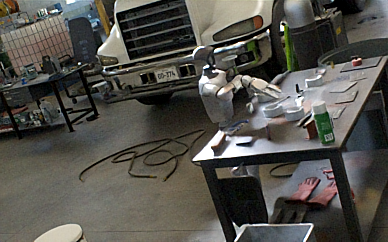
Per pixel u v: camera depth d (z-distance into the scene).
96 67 9.409
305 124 2.835
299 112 2.965
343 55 4.492
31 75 8.698
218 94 3.160
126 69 6.694
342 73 3.543
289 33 4.992
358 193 3.343
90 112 8.439
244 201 2.790
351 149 4.335
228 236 3.022
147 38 6.557
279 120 3.059
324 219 3.181
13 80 9.076
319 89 3.372
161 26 6.363
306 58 4.968
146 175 5.320
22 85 8.249
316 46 4.940
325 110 2.490
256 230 2.493
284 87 3.651
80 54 10.133
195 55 3.345
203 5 6.143
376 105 3.756
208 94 3.238
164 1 6.230
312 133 2.666
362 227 2.983
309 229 2.317
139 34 6.585
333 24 5.277
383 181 3.388
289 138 2.757
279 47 6.446
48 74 8.378
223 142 2.973
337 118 2.806
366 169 3.607
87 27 9.947
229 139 3.018
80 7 17.407
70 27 10.150
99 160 6.247
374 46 4.401
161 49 6.474
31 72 8.687
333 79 3.480
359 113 2.933
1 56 13.955
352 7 9.712
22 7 15.363
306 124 2.638
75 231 3.141
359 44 4.471
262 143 2.806
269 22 6.206
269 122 3.080
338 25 5.418
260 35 6.038
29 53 11.563
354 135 4.223
